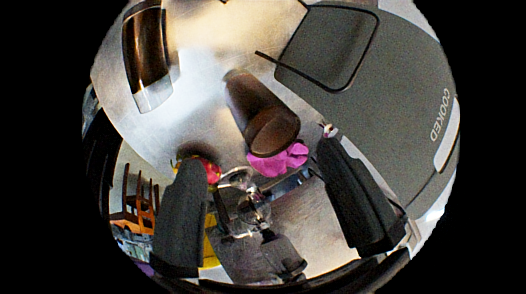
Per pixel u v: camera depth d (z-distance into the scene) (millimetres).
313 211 509
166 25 75
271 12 138
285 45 195
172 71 128
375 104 91
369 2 92
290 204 548
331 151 65
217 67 167
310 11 147
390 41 62
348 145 434
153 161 191
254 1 114
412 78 51
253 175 467
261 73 215
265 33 164
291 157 411
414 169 50
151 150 175
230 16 119
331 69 131
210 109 209
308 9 148
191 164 66
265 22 149
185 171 59
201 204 62
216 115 224
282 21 157
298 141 429
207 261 545
